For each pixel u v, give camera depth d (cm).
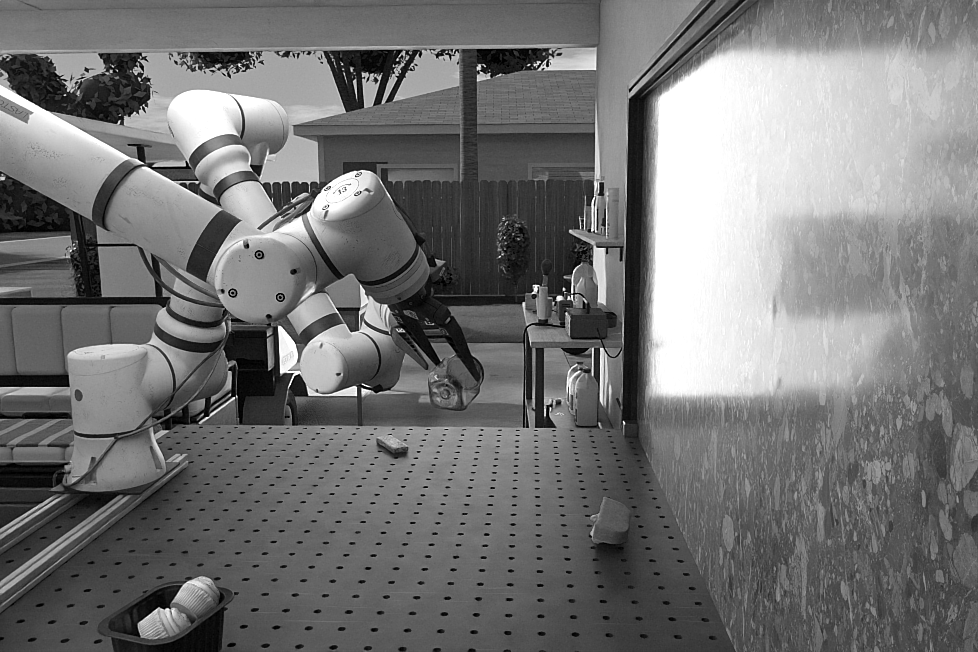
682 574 140.6
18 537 155.4
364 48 535.4
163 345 185.6
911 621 63.2
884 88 68.2
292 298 93.0
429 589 135.8
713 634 121.3
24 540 156.6
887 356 67.6
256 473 193.9
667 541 154.1
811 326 85.7
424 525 162.4
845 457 76.5
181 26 528.8
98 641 121.1
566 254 1278.7
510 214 1270.8
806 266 87.3
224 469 197.7
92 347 180.4
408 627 123.8
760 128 104.8
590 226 471.5
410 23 525.3
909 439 63.6
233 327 447.0
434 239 1279.3
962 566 55.8
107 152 93.8
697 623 124.4
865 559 71.9
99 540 156.3
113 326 314.3
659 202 185.9
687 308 152.8
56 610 129.7
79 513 169.9
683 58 150.2
